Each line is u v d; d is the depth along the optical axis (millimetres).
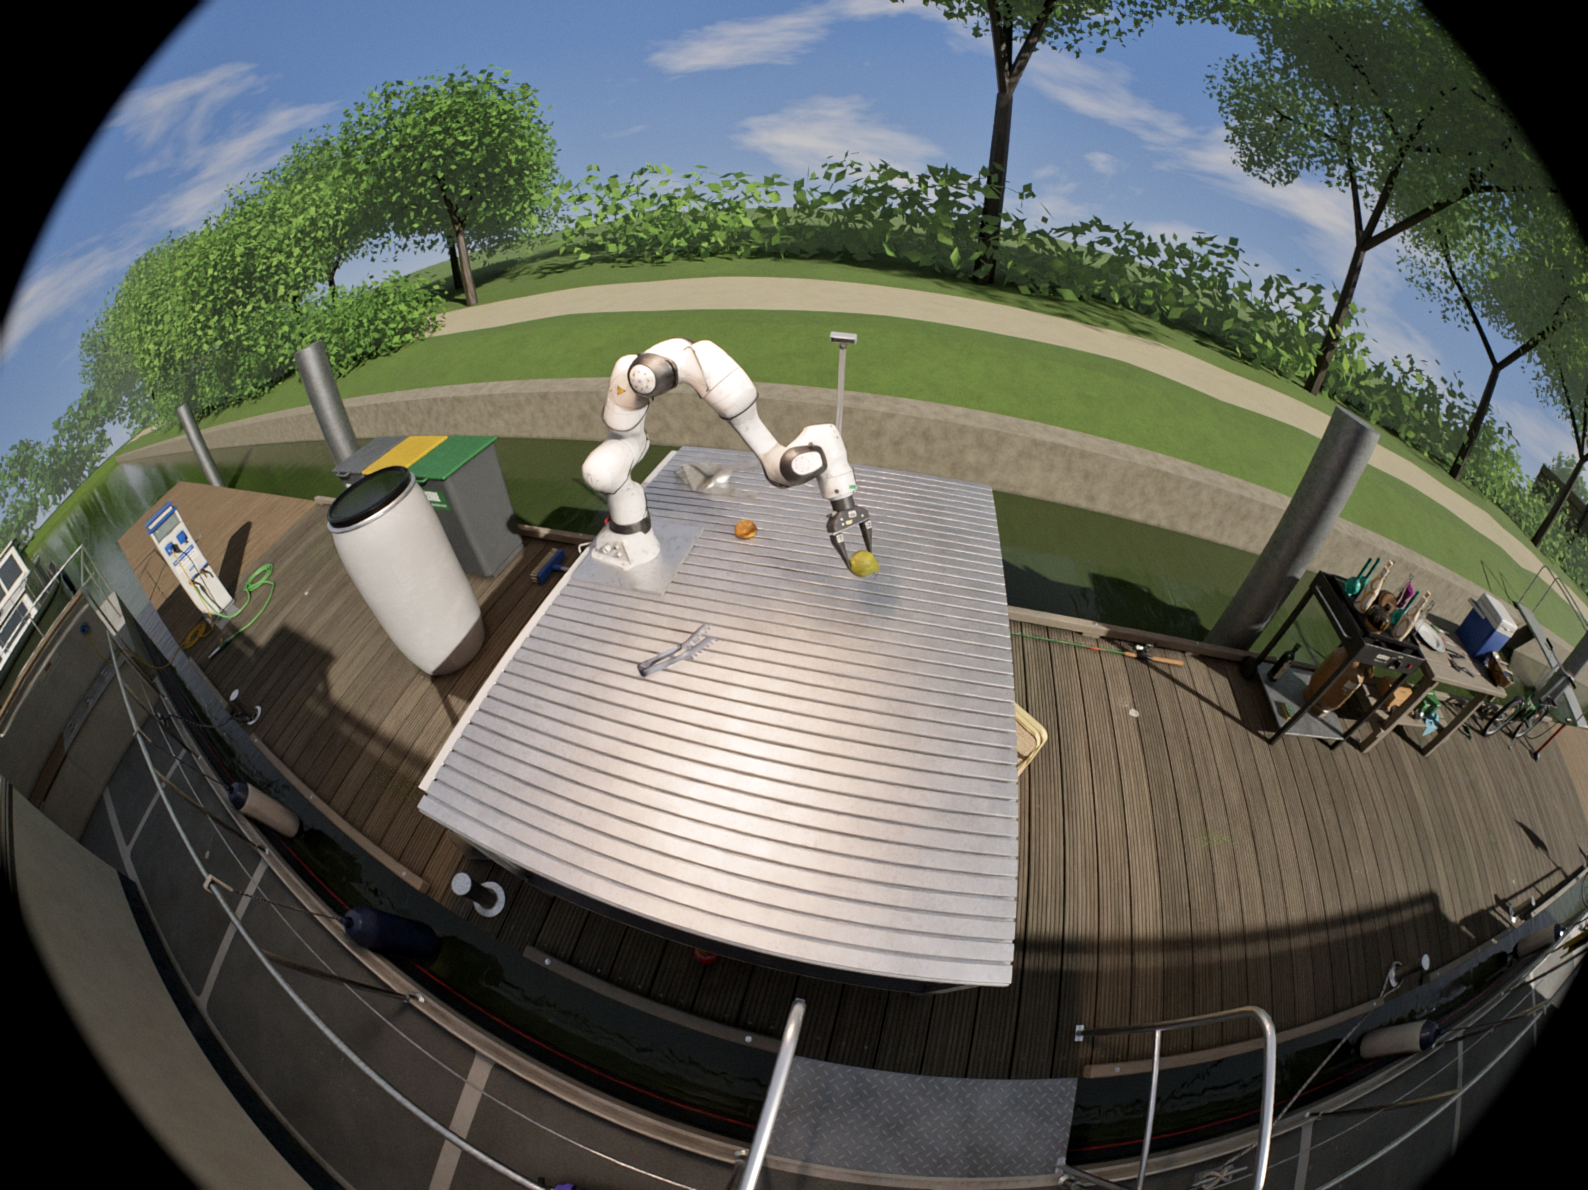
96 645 1032
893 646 1271
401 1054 829
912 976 708
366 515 1425
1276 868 1340
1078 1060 990
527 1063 948
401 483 1553
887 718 1113
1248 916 1226
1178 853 1486
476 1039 963
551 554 2635
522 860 817
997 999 1190
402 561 1602
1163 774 1754
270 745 1574
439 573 1802
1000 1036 1095
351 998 907
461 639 2002
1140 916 1330
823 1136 884
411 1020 937
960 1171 764
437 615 1835
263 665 1933
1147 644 2247
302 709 1773
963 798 965
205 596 2023
